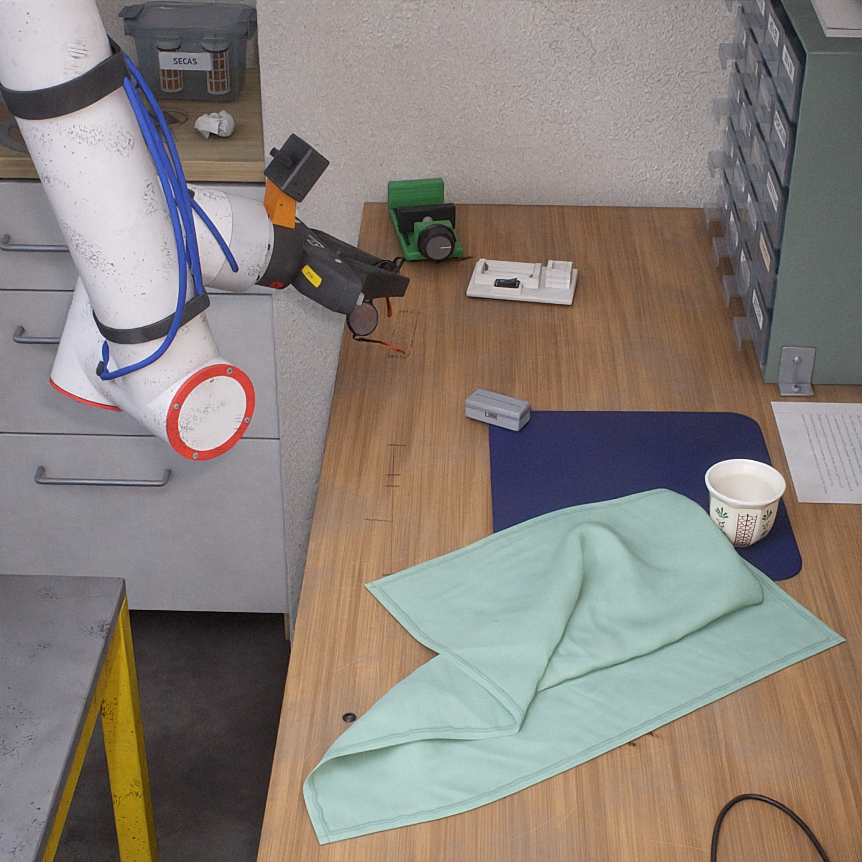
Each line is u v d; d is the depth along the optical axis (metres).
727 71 1.856
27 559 2.556
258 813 2.325
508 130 1.902
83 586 1.263
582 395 1.556
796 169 1.458
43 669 1.180
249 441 2.425
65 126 1.069
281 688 2.552
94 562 2.555
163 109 2.349
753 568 1.319
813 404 1.542
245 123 2.304
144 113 1.094
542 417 1.518
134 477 2.466
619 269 1.784
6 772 1.091
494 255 1.812
